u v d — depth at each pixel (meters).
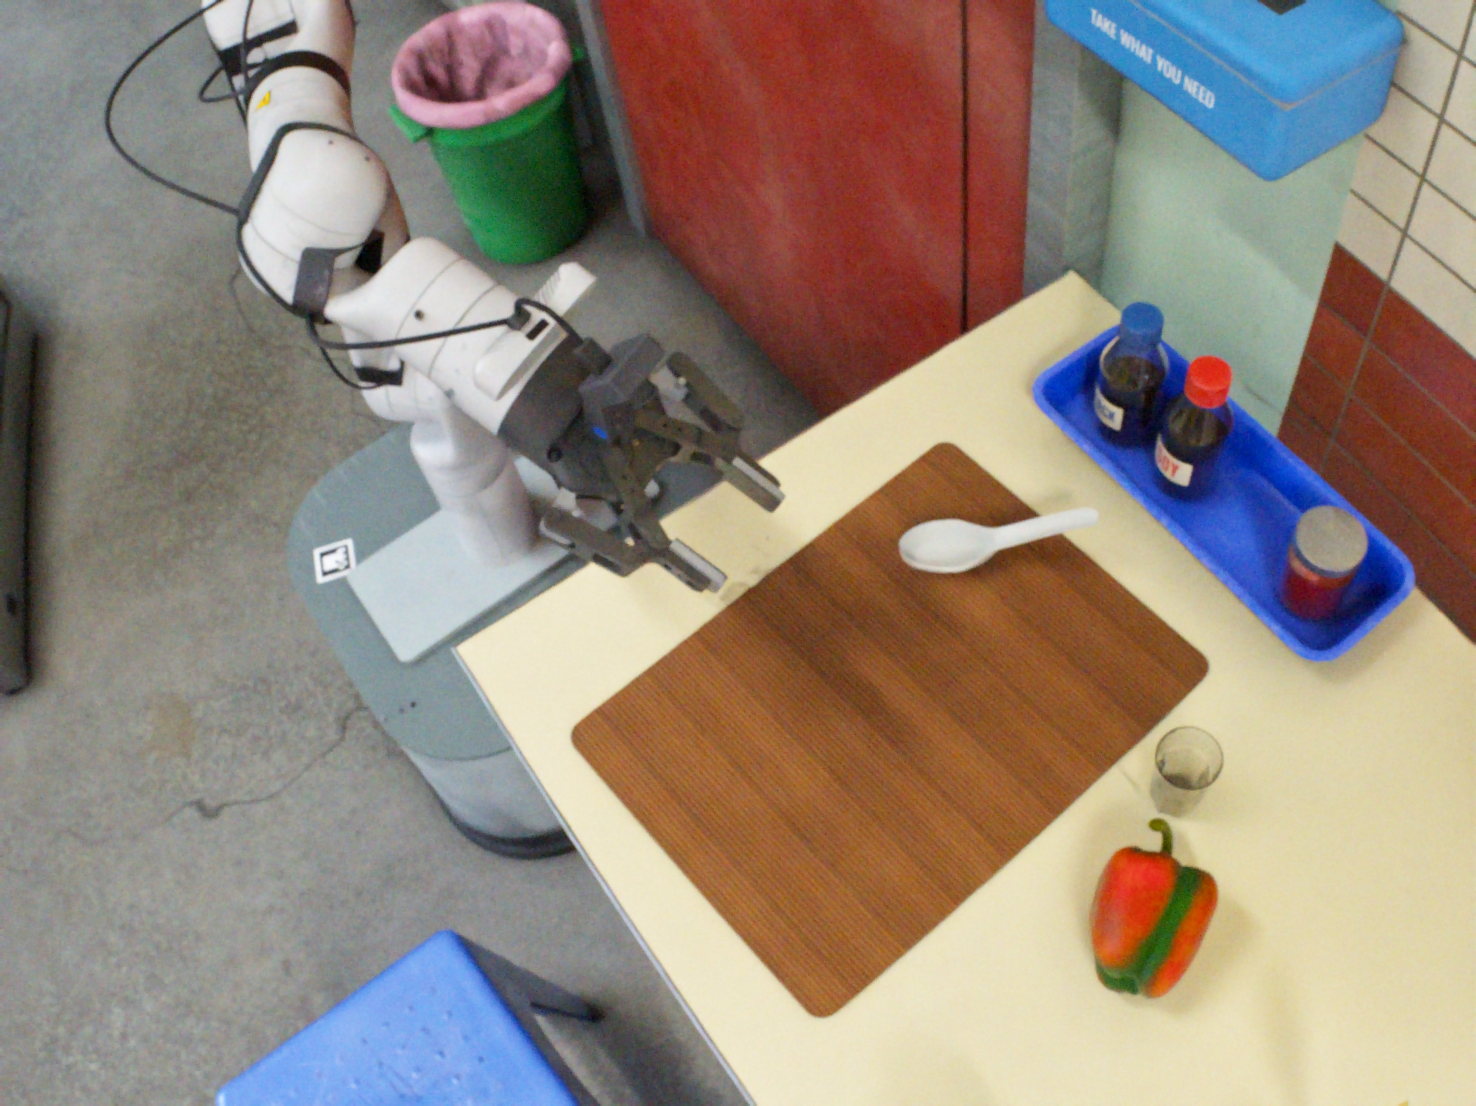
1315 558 0.885
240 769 1.796
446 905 1.664
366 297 0.767
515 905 1.655
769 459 1.075
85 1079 1.578
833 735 0.942
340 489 1.646
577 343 0.709
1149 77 0.801
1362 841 0.856
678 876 0.904
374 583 1.555
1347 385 0.972
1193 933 0.783
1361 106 0.755
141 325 2.281
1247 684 0.927
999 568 0.996
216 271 2.327
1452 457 0.904
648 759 0.948
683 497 1.580
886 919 0.869
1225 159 0.956
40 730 1.864
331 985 1.621
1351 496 1.039
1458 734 0.885
